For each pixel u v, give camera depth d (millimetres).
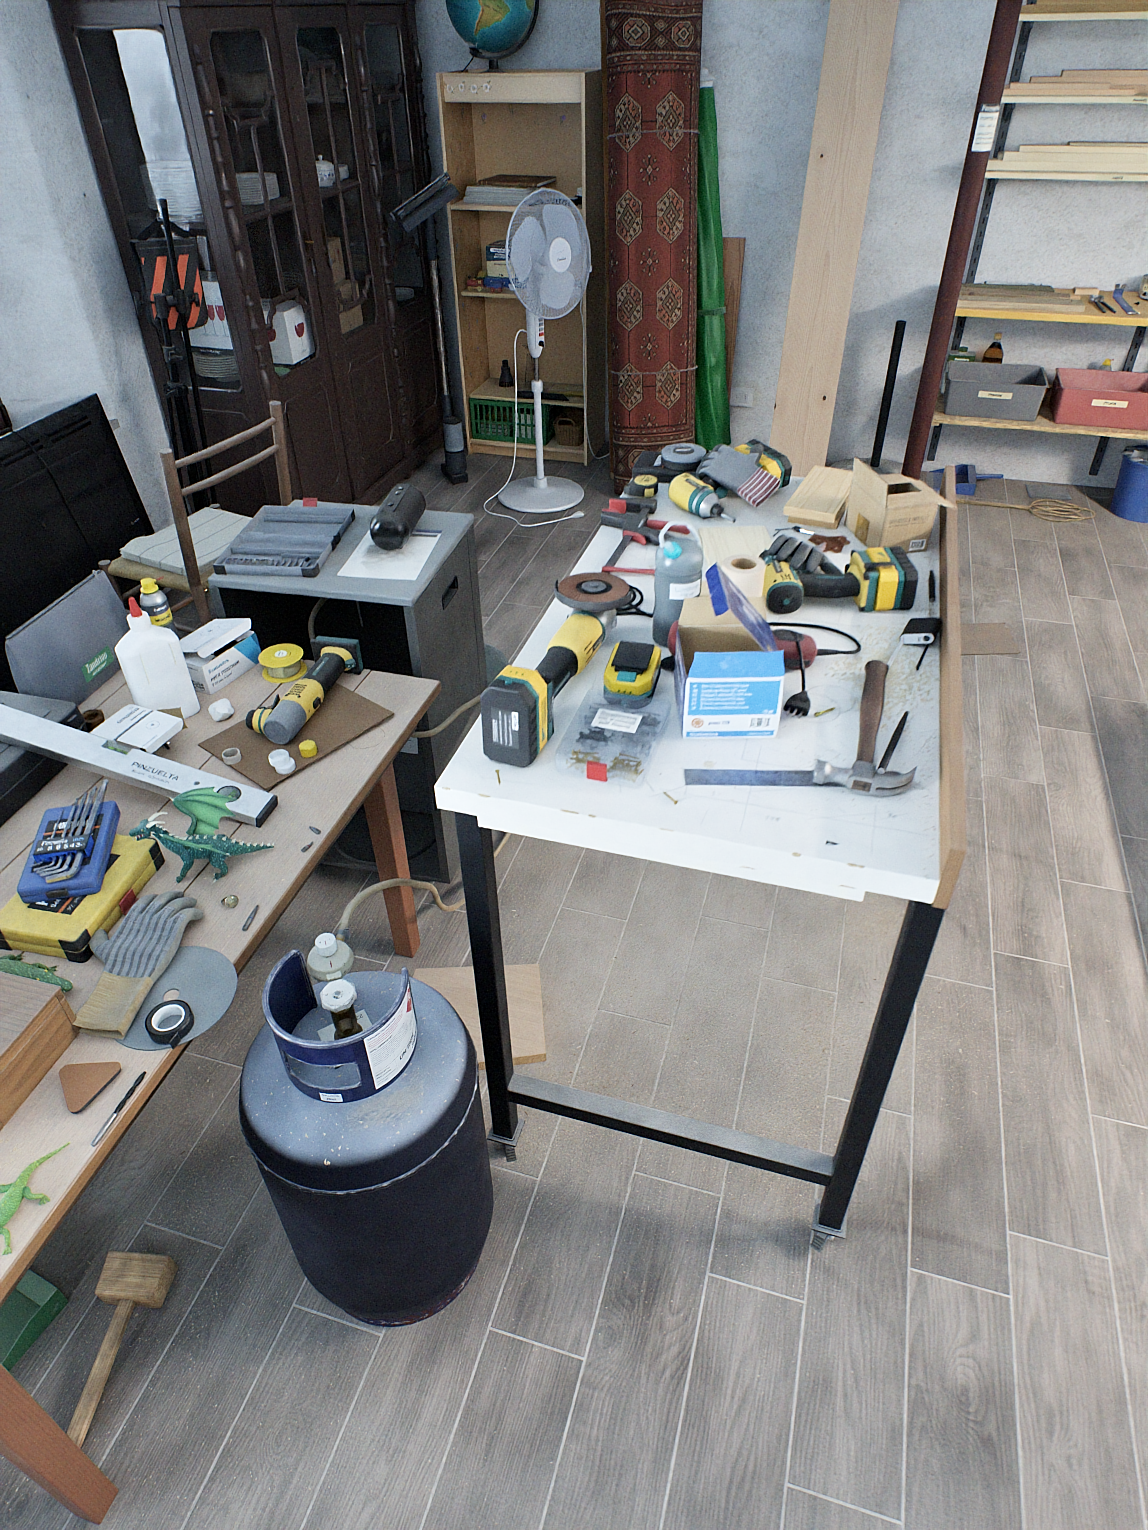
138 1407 1576
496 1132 1876
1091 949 2301
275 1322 1675
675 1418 1552
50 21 2877
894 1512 1451
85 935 1390
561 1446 1525
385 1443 1531
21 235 3001
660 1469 1498
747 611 1352
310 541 2119
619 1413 1558
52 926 1396
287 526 2201
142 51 3201
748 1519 1447
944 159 3900
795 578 1642
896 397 4493
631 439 4243
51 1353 1642
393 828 2060
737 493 1979
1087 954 2289
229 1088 2041
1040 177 3637
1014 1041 2102
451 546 2122
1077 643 3392
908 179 3975
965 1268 1728
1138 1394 1568
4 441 2952
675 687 1464
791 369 4075
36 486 3017
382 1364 1621
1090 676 3224
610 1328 1659
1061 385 3924
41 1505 1475
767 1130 1945
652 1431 1538
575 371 4840
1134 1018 2144
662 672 1530
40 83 2880
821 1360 1615
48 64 2896
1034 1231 1778
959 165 3897
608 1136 1941
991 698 3132
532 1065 2074
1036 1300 1683
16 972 1349
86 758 1643
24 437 2996
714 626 1435
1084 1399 1563
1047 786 2779
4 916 1413
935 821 1243
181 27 2782
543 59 4096
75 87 2972
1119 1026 2128
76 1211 1837
